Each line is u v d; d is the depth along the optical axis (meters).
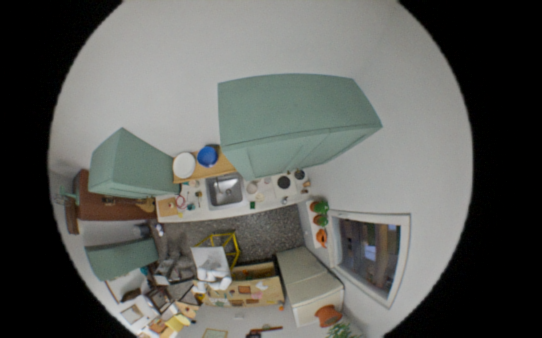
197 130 0.714
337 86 0.438
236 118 0.380
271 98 0.403
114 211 0.790
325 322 0.378
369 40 0.216
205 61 0.321
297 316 0.561
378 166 0.477
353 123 0.381
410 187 0.274
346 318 0.369
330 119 0.382
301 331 0.421
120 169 0.384
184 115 0.553
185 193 1.454
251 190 1.466
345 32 0.222
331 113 0.390
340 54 0.336
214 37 0.242
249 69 0.405
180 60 0.278
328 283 0.781
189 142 0.818
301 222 2.099
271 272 1.644
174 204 1.385
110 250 0.668
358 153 0.624
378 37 0.177
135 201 1.147
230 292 1.062
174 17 0.121
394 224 0.354
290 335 0.393
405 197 0.300
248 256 1.993
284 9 0.173
